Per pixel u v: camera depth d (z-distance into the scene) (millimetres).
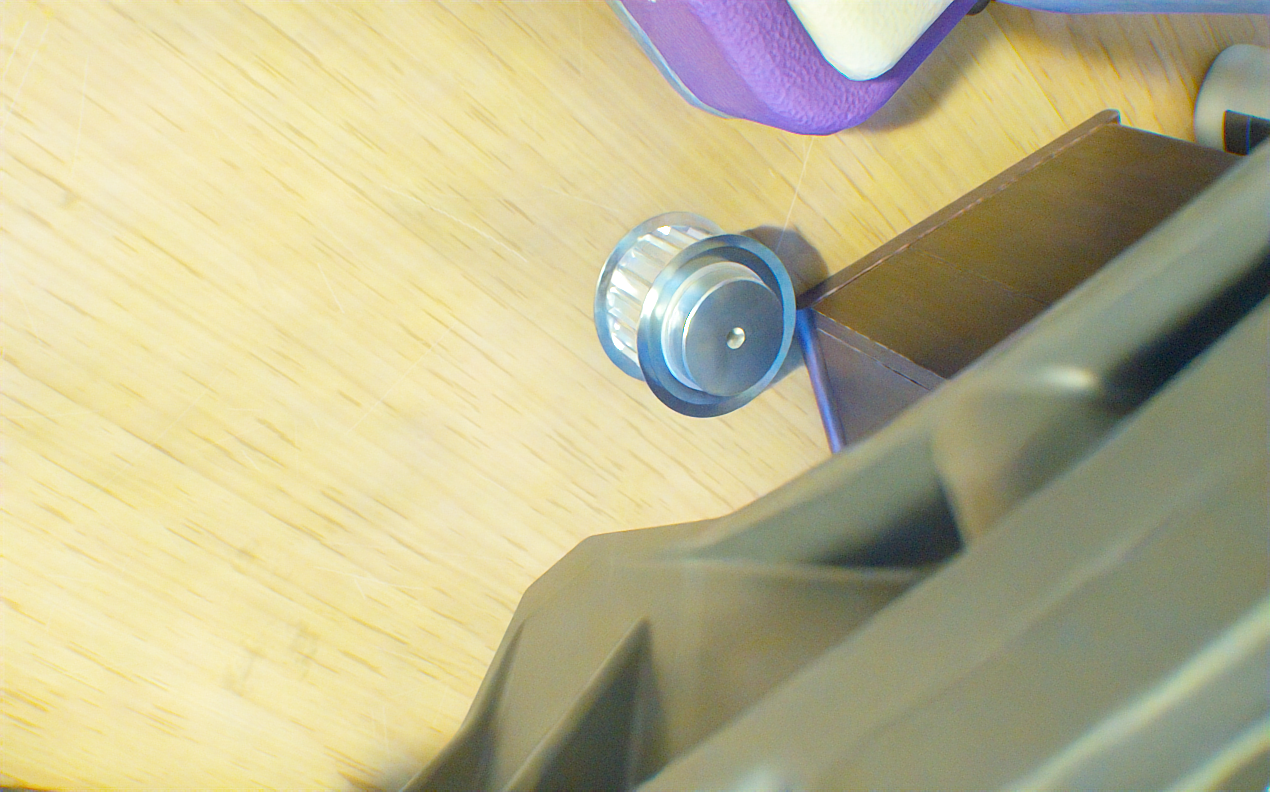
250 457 205
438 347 214
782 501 72
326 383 207
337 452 213
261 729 227
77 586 199
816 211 240
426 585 232
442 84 196
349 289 202
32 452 186
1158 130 279
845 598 71
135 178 179
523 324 220
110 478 195
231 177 186
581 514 242
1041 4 135
